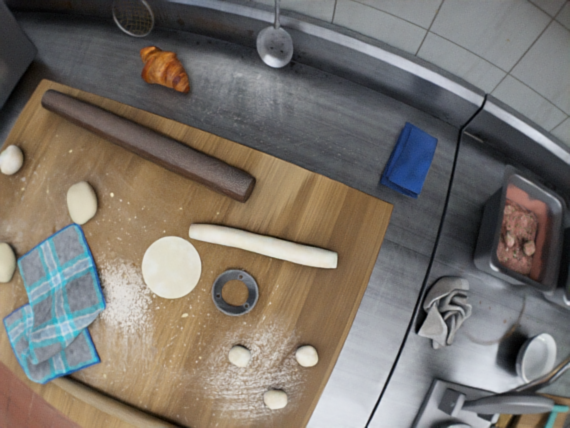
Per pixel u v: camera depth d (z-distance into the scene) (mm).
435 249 537
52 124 552
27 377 429
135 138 495
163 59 559
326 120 588
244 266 492
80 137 544
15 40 521
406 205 551
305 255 470
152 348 457
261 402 441
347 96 602
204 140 542
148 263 489
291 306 479
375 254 499
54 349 413
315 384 449
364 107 597
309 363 444
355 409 465
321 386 449
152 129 547
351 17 502
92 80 611
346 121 588
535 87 428
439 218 547
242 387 447
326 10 509
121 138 500
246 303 476
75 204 478
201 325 469
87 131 547
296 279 489
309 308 478
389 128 587
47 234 497
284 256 475
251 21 556
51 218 505
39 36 658
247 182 481
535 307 503
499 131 535
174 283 482
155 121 551
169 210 512
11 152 502
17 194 515
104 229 501
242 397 443
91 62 625
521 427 420
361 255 499
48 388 428
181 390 443
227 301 479
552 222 467
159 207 513
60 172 526
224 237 475
